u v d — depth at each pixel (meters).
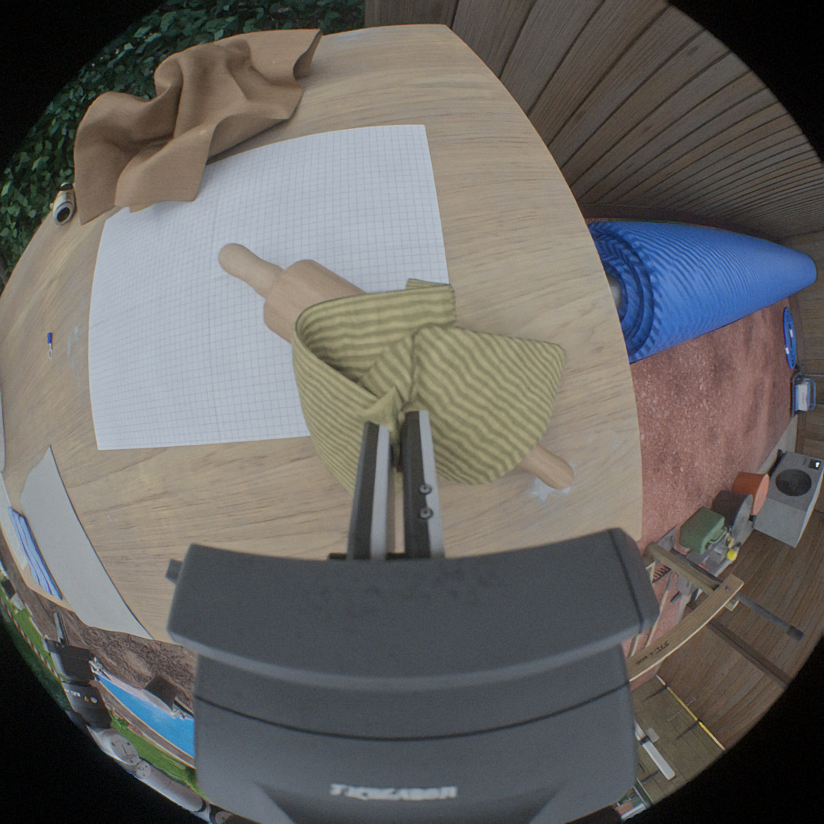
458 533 0.183
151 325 0.154
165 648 1.034
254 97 0.129
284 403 0.168
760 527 1.155
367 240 0.164
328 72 0.146
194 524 0.168
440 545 0.063
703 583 0.736
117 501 0.160
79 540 0.154
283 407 0.168
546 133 0.459
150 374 0.157
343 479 0.153
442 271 0.169
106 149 0.080
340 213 0.161
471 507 0.183
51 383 0.142
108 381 0.153
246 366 0.164
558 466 0.154
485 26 0.165
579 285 0.178
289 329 0.130
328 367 0.109
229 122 0.111
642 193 0.774
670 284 0.403
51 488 0.146
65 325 0.141
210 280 0.157
